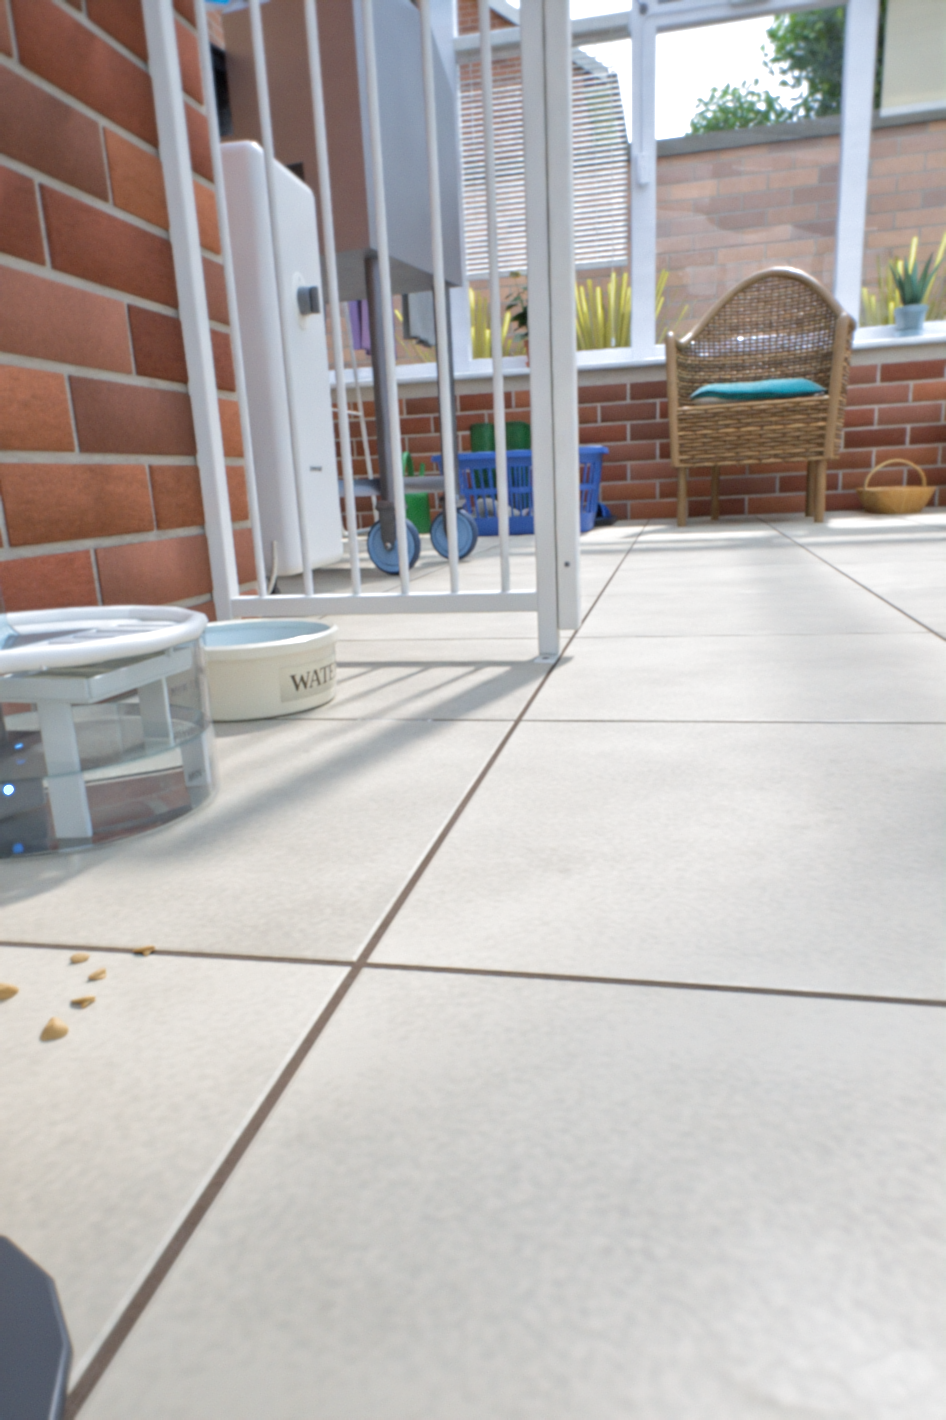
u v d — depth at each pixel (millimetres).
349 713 819
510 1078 312
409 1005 358
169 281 999
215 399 1056
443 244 2074
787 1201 255
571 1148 278
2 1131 299
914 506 3231
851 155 3451
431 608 1045
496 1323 223
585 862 481
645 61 3512
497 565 2140
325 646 837
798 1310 223
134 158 937
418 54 1925
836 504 3637
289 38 1743
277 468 1314
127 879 488
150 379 972
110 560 896
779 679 868
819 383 3325
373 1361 215
